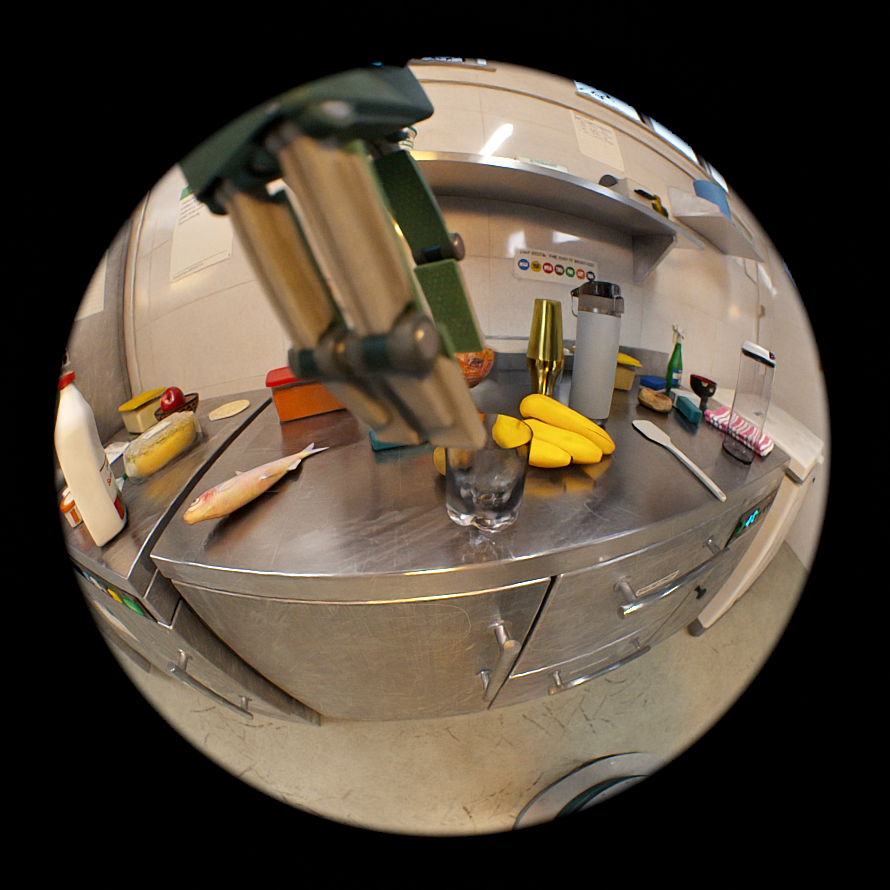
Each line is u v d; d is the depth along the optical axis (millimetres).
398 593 248
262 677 393
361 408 133
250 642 294
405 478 365
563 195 517
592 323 416
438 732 613
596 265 757
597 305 398
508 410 565
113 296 406
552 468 380
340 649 304
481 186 540
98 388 446
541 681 497
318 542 265
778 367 951
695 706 404
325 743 520
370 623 276
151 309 573
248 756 345
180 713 351
